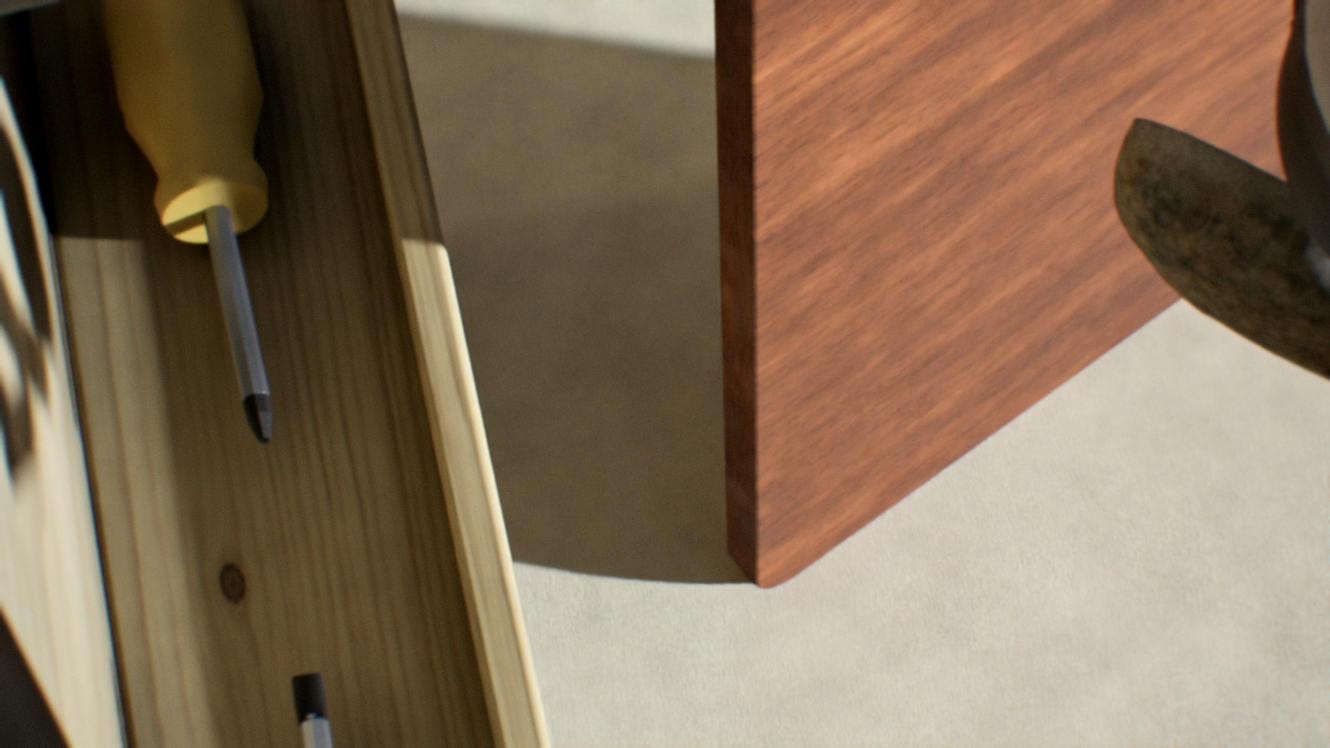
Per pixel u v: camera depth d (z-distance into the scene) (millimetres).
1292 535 974
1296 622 962
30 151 834
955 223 859
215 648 794
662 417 997
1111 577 970
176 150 825
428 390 804
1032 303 934
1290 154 543
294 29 874
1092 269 945
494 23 1063
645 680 958
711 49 1056
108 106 865
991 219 872
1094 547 974
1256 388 997
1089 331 979
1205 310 685
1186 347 1004
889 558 974
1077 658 958
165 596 800
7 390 684
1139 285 978
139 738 783
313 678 769
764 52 726
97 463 817
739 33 723
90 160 857
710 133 1042
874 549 975
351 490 812
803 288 828
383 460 816
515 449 993
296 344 831
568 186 1034
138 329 834
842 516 960
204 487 813
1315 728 946
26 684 209
